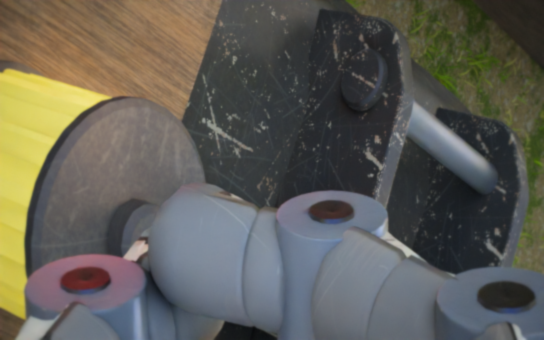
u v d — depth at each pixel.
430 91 1.710
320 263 0.192
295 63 1.477
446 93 1.820
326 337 0.189
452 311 0.170
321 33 1.499
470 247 1.579
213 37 1.377
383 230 0.195
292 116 1.467
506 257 1.549
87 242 0.621
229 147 1.411
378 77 1.406
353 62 1.435
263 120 1.439
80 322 0.196
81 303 0.200
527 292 0.172
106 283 0.205
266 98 1.437
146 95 0.784
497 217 1.567
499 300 0.171
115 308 0.200
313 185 1.440
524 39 2.389
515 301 0.170
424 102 1.683
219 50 1.384
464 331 0.166
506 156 1.584
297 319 0.196
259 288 0.197
